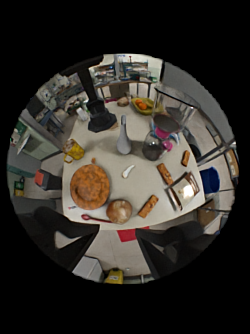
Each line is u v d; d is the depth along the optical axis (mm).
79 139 412
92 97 230
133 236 452
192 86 221
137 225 248
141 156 334
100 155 357
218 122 190
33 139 695
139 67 1917
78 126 460
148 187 291
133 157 336
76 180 316
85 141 398
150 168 314
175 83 369
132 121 411
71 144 327
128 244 752
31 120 432
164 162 315
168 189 278
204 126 1262
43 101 1761
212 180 539
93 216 274
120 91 1404
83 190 308
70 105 1721
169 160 315
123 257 666
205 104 225
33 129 541
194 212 578
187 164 289
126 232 469
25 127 399
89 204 277
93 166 324
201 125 1276
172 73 287
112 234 825
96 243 779
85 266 412
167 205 259
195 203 237
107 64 1554
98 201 278
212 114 212
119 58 1264
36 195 1115
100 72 2118
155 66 1633
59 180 933
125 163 331
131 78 723
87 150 376
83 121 473
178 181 282
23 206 313
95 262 547
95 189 304
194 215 565
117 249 731
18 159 630
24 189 1242
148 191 286
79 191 308
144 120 407
